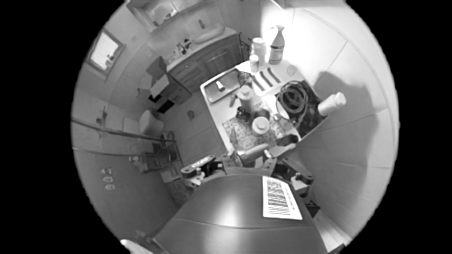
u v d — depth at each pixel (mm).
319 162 651
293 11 167
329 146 468
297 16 180
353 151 231
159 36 580
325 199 556
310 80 430
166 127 1563
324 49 207
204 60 1023
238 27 703
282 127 397
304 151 916
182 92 1364
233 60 1239
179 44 826
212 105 485
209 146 1325
